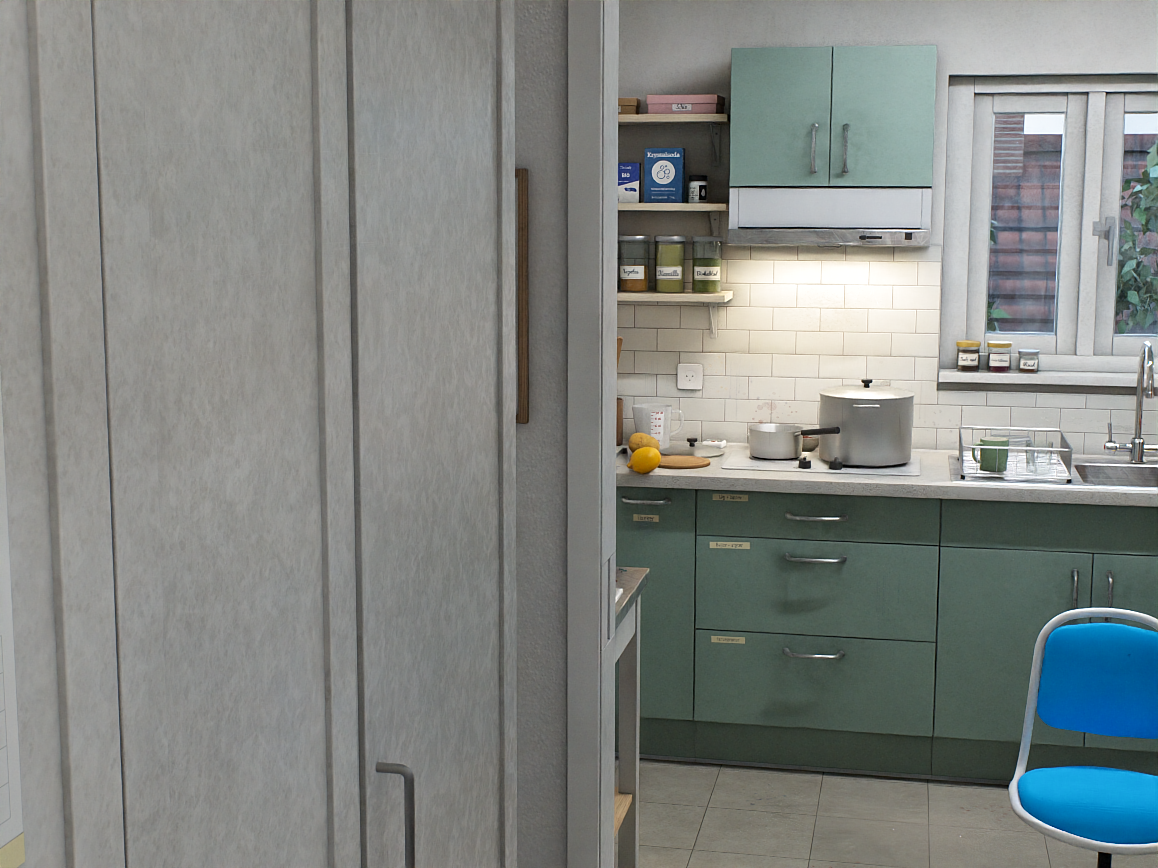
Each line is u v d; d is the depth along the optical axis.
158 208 1.095
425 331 1.705
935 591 4.626
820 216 4.818
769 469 4.765
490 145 1.941
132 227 1.045
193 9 1.138
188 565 1.158
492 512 2.004
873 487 4.580
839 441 4.793
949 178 5.101
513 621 2.100
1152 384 4.674
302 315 1.360
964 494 4.531
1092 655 3.453
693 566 4.759
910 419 4.817
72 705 0.988
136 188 1.049
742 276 5.182
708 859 4.192
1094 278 5.055
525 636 2.629
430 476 1.739
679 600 4.782
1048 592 4.562
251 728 1.280
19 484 0.935
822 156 4.783
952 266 5.136
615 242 2.611
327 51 1.378
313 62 1.362
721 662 4.782
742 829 4.390
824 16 5.027
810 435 5.182
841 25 5.020
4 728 0.926
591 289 2.513
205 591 1.188
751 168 4.830
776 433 4.869
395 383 1.611
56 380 0.958
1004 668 4.616
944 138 5.005
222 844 1.232
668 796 4.628
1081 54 4.891
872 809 4.534
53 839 0.985
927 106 4.703
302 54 1.342
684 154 5.034
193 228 1.149
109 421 1.026
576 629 2.595
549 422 2.571
